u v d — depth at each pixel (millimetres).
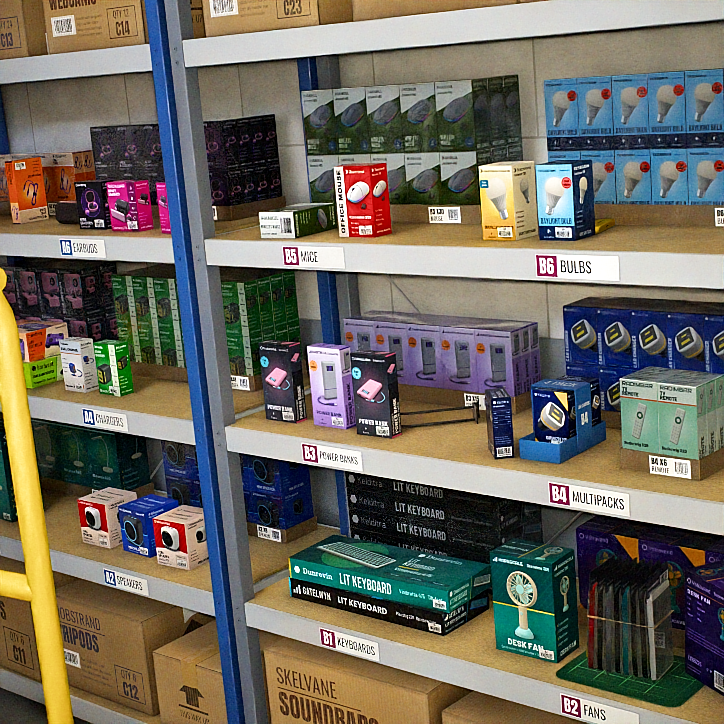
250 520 3234
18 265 3592
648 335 2416
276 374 2735
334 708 2755
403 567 2711
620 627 2337
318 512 3284
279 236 2585
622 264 2080
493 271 2239
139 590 3057
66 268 3454
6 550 3381
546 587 2414
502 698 2434
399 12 2292
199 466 2828
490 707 2597
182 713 3105
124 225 2923
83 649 3328
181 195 2692
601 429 2424
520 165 2282
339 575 2741
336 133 2732
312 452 2602
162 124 2670
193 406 2798
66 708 1362
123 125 3135
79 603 3293
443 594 2583
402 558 2759
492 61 2685
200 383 2771
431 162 2590
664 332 2394
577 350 2521
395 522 2867
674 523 2122
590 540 2537
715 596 2240
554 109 2414
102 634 3261
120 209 2920
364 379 2572
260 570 3012
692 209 2276
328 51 2361
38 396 3165
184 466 3347
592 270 2114
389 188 2672
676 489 2145
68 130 3575
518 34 2108
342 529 3189
